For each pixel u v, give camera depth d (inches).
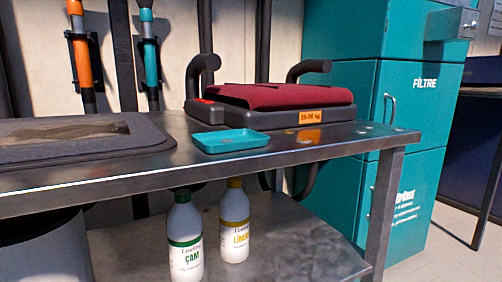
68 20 32.47
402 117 39.35
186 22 38.82
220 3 40.42
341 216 44.20
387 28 33.41
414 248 51.49
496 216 65.03
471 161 68.34
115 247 29.68
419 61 39.14
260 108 20.97
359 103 38.29
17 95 31.97
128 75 36.99
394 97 37.33
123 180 12.39
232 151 16.01
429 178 47.56
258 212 37.46
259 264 27.20
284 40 47.16
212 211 37.63
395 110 38.16
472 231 61.26
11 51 30.76
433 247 55.39
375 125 25.31
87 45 30.86
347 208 42.75
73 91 34.48
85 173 12.52
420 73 38.78
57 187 11.22
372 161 39.07
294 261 27.68
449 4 37.85
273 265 27.07
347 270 26.47
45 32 31.74
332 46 41.82
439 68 40.71
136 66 36.90
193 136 17.17
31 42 31.38
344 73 40.21
